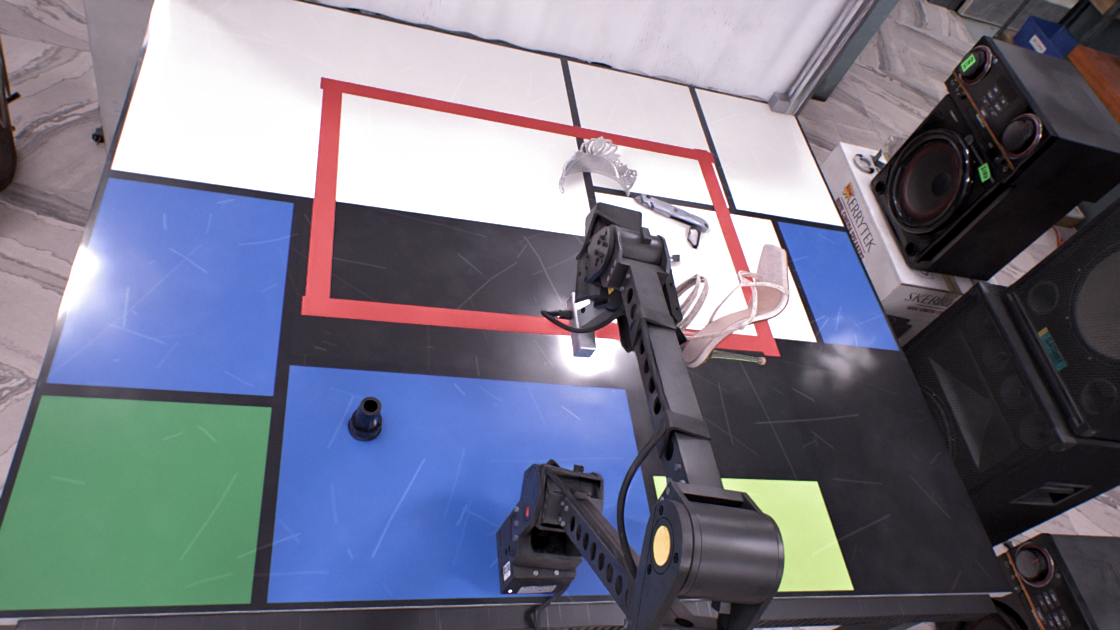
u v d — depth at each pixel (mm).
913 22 4833
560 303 1366
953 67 4624
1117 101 3380
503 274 1363
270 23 1557
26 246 2021
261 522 983
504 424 1183
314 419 1088
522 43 1789
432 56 1665
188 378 1064
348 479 1052
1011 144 1992
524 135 1609
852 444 1393
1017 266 3537
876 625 1518
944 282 2368
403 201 1388
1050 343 1846
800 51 1901
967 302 2056
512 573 987
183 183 1255
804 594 1178
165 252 1169
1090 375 1745
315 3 1642
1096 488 1996
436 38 1708
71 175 2192
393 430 1117
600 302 963
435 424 1145
